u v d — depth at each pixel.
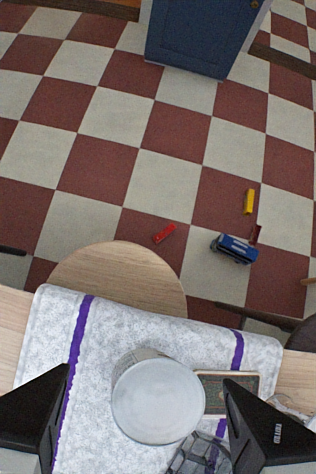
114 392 0.245
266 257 1.417
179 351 0.368
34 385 0.115
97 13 1.687
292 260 1.434
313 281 1.334
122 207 1.377
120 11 1.718
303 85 1.776
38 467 0.081
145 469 0.322
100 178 1.396
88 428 0.327
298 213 1.508
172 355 0.366
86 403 0.335
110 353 0.356
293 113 1.688
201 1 1.141
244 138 1.576
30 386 0.114
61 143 1.413
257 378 0.362
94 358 0.352
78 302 0.370
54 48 1.567
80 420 0.328
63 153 1.401
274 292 1.378
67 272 0.645
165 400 0.249
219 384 0.354
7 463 0.075
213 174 1.488
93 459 0.316
